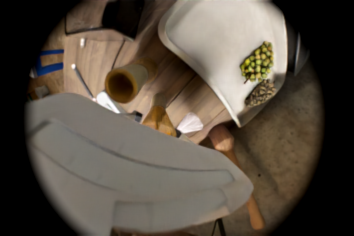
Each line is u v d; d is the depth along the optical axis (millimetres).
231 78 158
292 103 110
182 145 66
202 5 51
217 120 265
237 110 240
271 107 191
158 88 164
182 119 236
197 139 330
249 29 68
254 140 221
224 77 156
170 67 137
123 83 74
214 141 254
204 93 186
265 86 139
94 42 66
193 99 195
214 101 206
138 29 78
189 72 148
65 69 66
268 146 165
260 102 165
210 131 284
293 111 105
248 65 117
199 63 133
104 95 131
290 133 105
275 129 160
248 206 82
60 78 397
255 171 168
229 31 82
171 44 82
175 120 235
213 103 211
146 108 193
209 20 72
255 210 63
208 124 271
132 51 103
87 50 69
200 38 98
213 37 95
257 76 106
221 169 60
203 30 87
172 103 195
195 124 260
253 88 181
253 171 174
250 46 96
